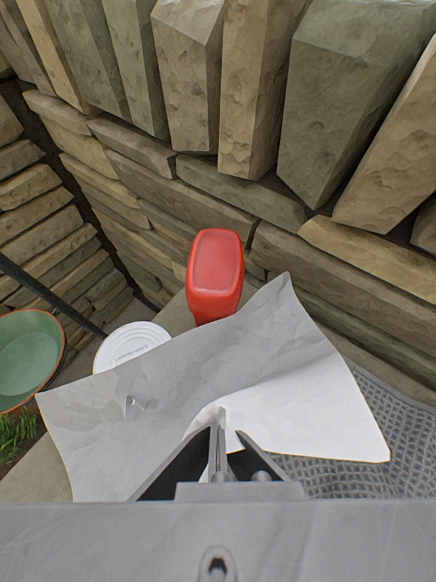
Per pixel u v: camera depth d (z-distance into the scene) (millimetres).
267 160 280
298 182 255
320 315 364
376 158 186
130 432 209
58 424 208
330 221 268
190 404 213
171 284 783
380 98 185
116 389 185
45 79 382
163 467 73
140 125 323
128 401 187
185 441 83
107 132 377
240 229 344
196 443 87
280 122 253
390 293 261
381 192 200
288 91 193
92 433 209
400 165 179
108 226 725
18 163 541
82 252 802
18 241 625
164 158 346
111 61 295
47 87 395
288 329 220
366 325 330
